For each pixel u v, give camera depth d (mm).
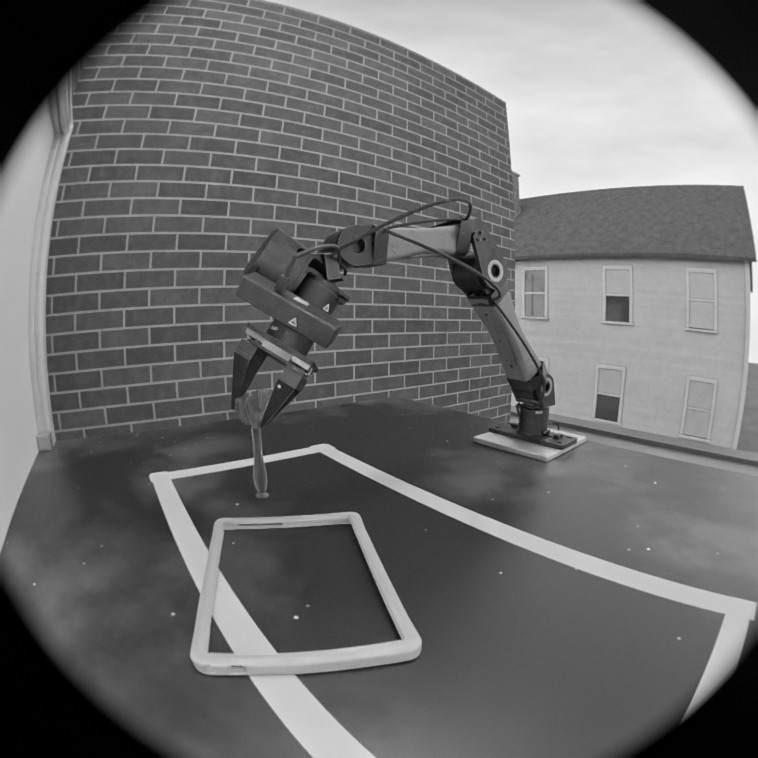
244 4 1141
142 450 702
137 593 293
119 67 902
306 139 1532
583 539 434
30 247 538
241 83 1277
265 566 386
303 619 307
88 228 1030
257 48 1268
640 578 332
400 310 1990
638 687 188
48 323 983
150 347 1265
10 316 440
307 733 178
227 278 1427
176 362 1339
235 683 215
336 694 220
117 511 446
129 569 328
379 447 812
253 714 187
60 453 611
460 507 546
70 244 994
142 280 1210
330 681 234
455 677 240
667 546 381
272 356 503
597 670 221
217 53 1161
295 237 1585
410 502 564
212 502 524
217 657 224
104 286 1115
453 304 2224
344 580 374
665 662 204
